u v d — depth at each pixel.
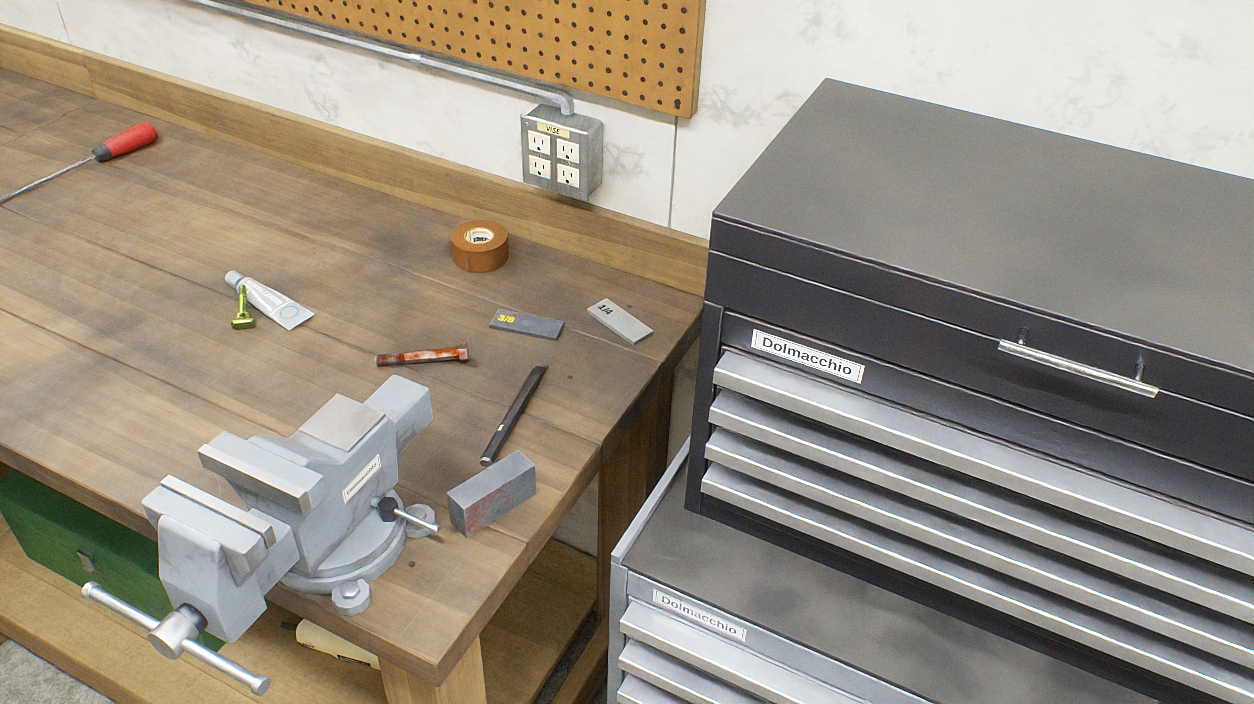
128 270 1.499
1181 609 0.915
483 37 1.393
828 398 0.959
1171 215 0.937
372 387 1.321
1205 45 1.014
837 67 1.207
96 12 1.787
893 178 0.974
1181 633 0.906
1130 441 0.862
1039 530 0.915
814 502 1.070
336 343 1.386
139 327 1.401
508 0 1.340
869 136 1.036
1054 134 1.050
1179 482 0.856
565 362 1.369
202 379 1.324
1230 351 0.789
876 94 1.109
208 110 1.768
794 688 1.071
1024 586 0.995
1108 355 0.820
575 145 1.390
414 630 1.045
